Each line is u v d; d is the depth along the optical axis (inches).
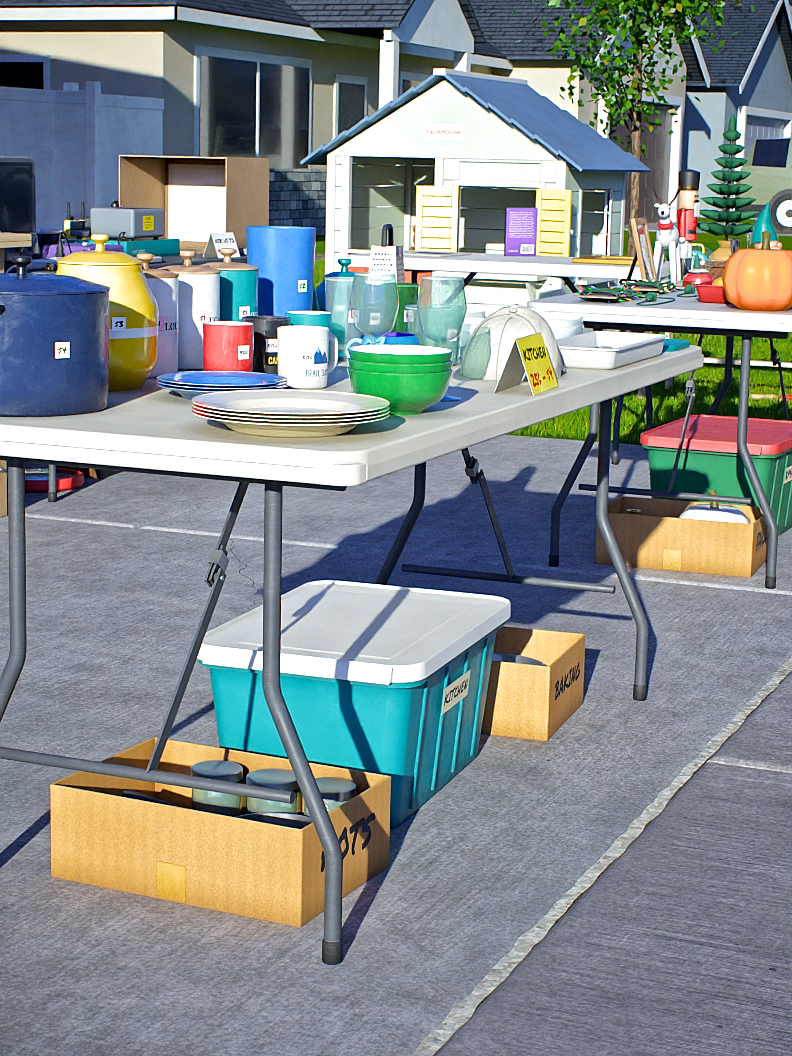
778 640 189.99
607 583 214.02
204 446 103.71
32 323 110.35
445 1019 104.28
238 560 221.56
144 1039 101.17
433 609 146.67
